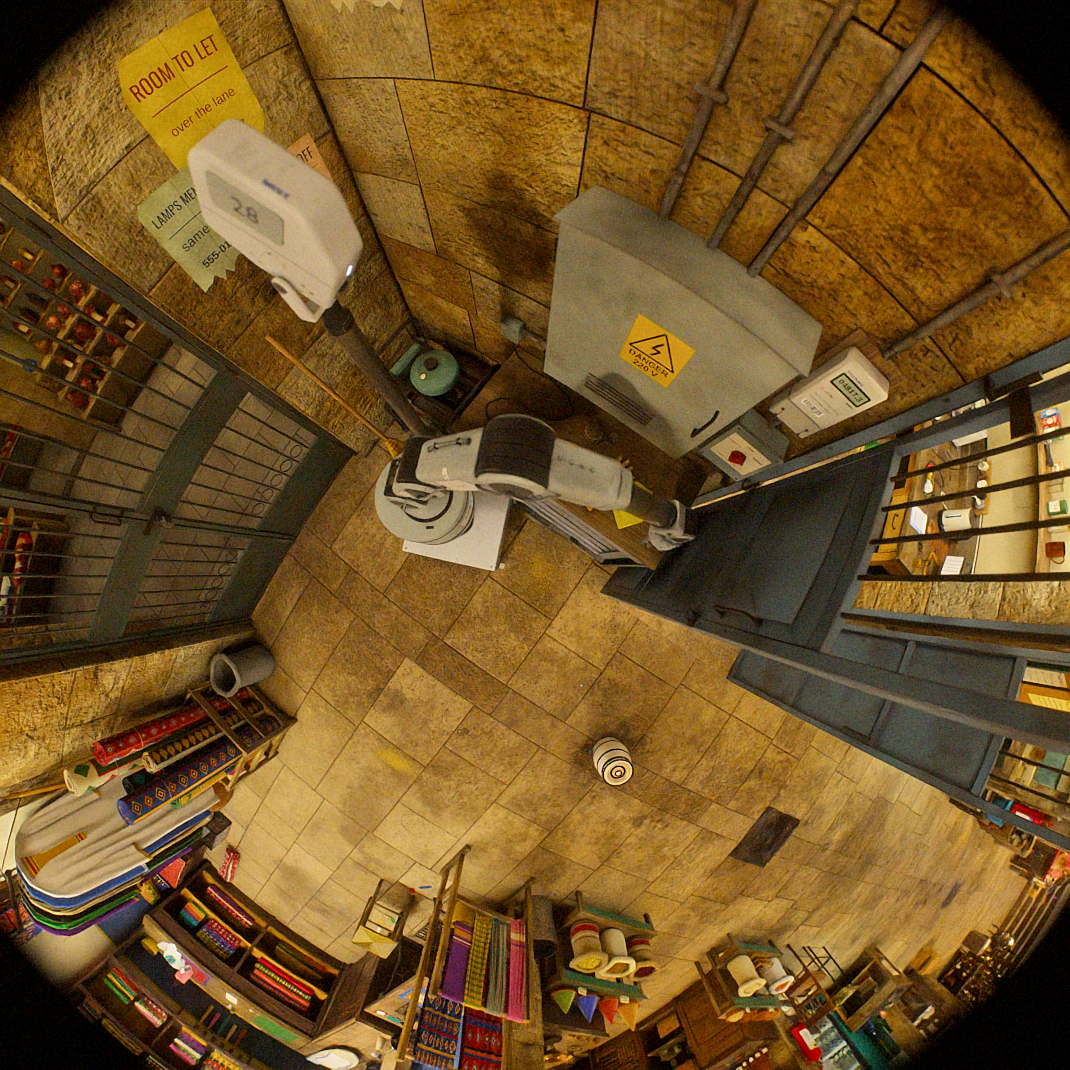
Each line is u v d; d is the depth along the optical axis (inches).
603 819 73.70
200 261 24.01
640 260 19.75
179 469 39.77
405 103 19.24
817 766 74.90
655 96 12.25
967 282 8.80
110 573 33.45
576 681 79.40
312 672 78.22
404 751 76.02
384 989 44.38
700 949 63.79
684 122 13.03
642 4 6.97
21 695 17.79
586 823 73.51
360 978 49.10
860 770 73.94
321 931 63.28
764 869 69.32
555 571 83.05
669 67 10.06
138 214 14.81
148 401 89.08
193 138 13.92
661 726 77.73
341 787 73.58
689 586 42.15
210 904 54.95
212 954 36.63
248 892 64.12
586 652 80.43
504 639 80.64
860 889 64.31
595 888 69.79
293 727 75.70
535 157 21.02
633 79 11.75
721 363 23.91
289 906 64.50
